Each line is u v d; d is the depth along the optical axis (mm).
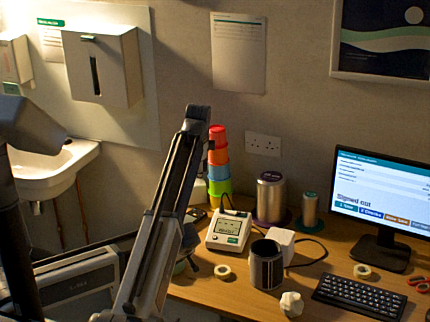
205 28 2163
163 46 2279
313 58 2031
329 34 1967
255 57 2126
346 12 1903
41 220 3110
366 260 1990
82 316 2891
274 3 2003
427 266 1969
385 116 2011
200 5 2129
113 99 2342
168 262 1335
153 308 1257
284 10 1998
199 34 2185
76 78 2378
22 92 2731
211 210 2324
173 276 1986
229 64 2186
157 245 1340
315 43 2003
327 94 2068
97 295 3019
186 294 1905
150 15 2241
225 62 2189
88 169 2776
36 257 3271
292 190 2318
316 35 1989
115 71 2274
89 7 2345
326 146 2163
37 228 3157
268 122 2226
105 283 1479
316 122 2137
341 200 1997
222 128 2190
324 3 1928
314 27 1979
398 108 1978
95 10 2339
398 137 2025
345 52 1965
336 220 2225
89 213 2916
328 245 2094
